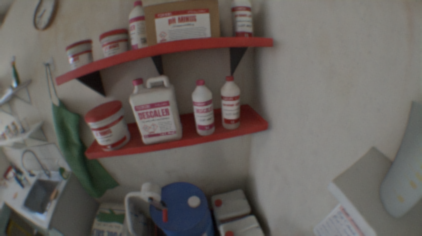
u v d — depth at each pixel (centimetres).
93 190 76.2
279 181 69.3
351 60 24.6
